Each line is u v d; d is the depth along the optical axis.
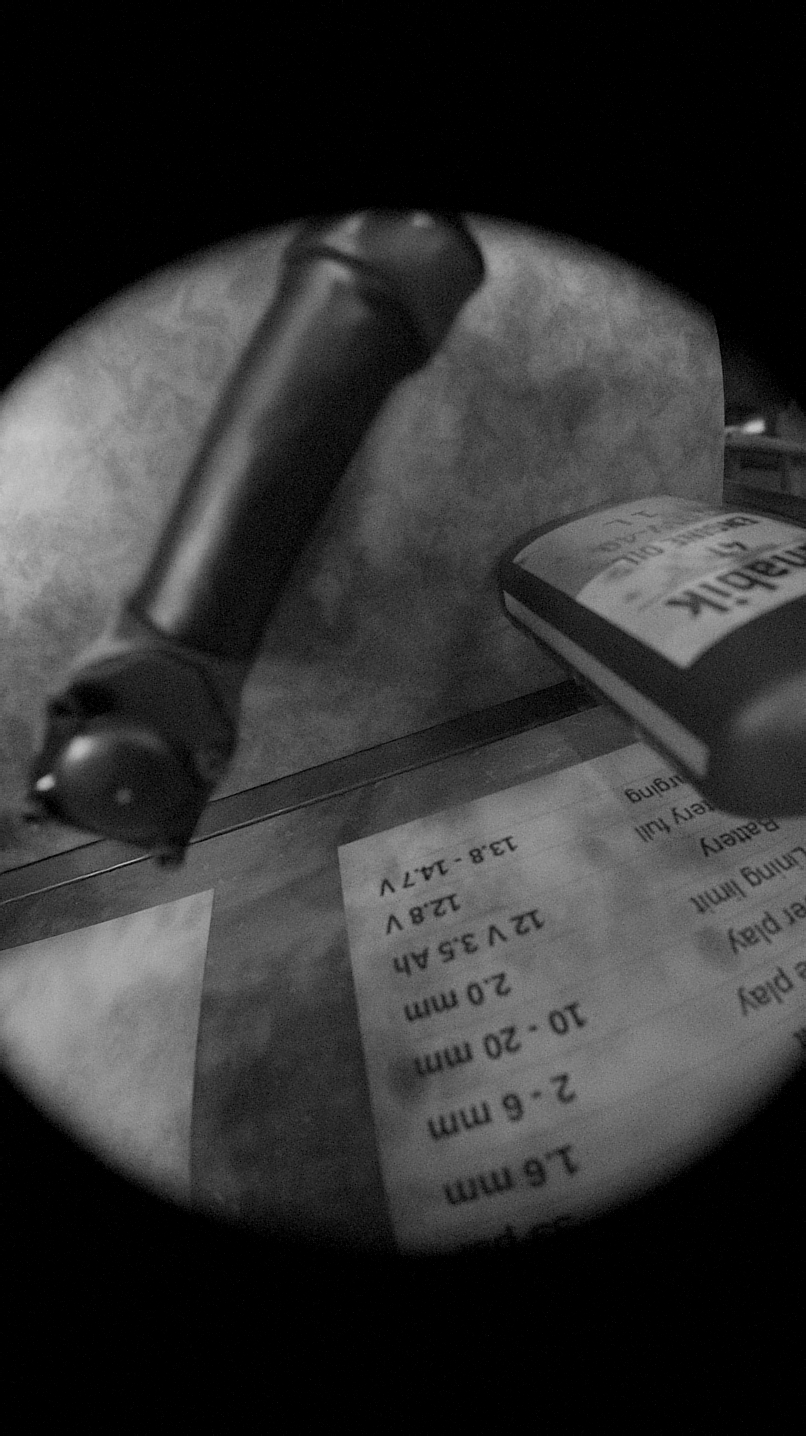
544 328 0.186
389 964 0.181
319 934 0.201
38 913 0.254
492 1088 0.137
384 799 0.259
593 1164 0.112
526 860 0.203
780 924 0.149
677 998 0.142
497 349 0.189
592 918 0.174
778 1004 0.129
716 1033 0.130
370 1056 0.154
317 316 0.086
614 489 0.235
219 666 0.117
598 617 0.162
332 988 0.179
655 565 0.160
